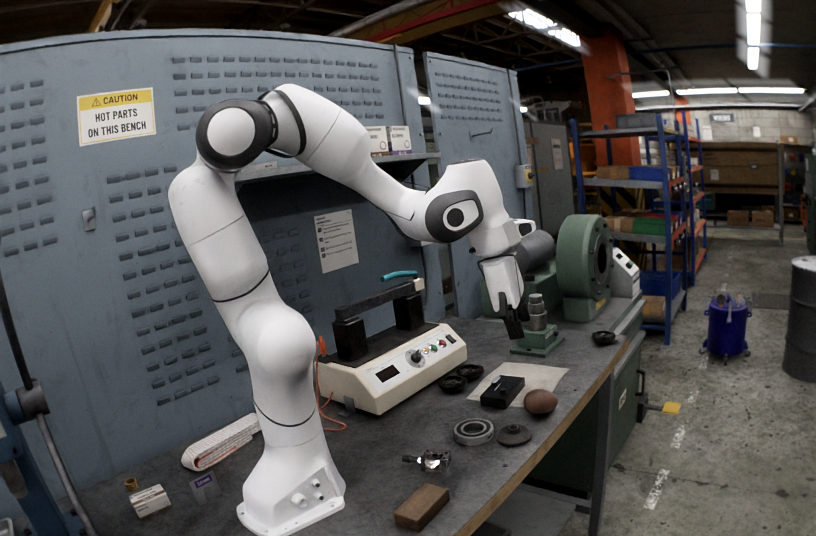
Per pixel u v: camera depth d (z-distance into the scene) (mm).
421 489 785
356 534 720
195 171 643
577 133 3291
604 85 4154
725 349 2716
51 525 565
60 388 816
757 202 7838
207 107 1060
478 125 1968
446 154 1808
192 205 638
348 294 1474
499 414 1066
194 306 1085
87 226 856
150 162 963
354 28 10089
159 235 1001
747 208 7671
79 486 833
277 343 659
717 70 5832
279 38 1191
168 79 965
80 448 846
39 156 743
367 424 1101
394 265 1624
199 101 1040
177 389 1053
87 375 870
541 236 1967
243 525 752
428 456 897
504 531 1388
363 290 1522
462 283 1934
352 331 1185
